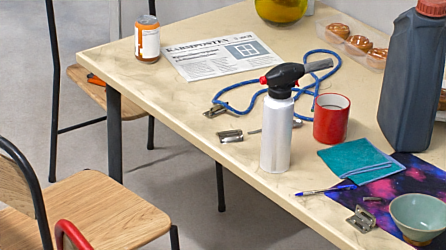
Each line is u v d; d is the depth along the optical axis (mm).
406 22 2196
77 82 3118
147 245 3163
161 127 3773
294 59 2673
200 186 3451
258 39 2756
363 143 2305
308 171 2216
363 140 2316
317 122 2297
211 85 2535
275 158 2184
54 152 3366
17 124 3754
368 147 2292
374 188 2165
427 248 1994
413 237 1972
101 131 3733
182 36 2766
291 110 2137
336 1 2956
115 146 2775
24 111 3836
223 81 2555
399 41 2221
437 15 2129
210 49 2694
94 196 2597
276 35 2793
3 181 2163
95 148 3632
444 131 2384
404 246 2001
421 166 2246
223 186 3287
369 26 2863
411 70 2189
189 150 3643
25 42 4328
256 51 2694
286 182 2176
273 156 2182
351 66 2650
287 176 2196
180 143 3682
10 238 2437
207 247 3165
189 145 3672
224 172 3530
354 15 2914
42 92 3966
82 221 2504
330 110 2261
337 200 2121
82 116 3820
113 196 2599
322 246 3192
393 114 2270
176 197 3390
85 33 4425
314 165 2238
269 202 3385
